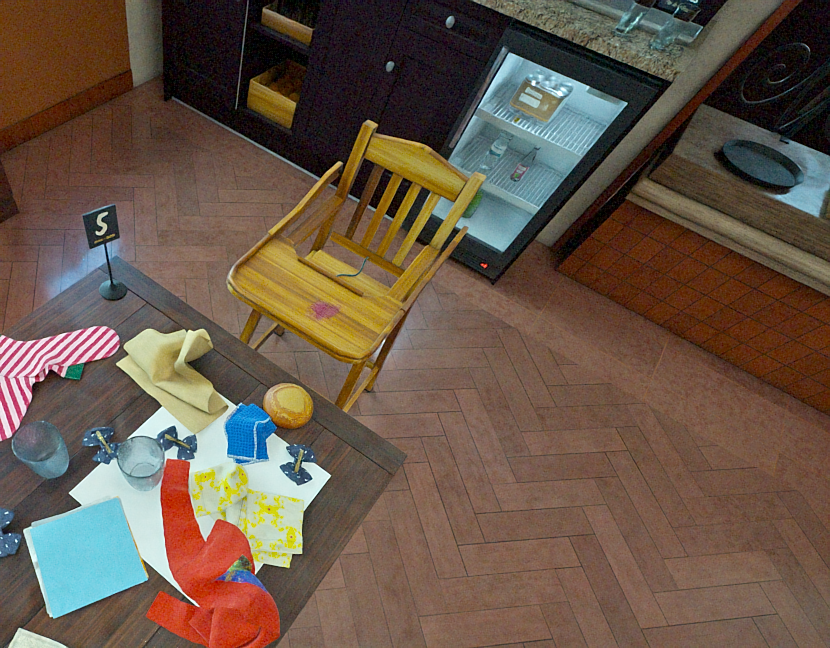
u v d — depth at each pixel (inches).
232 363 36.93
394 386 74.50
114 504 30.29
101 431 32.93
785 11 58.18
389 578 59.89
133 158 96.24
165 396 34.49
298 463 32.47
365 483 33.01
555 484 68.63
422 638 56.79
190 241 86.09
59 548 28.85
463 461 69.09
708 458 73.32
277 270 41.24
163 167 95.72
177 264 83.00
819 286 68.77
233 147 101.18
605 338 83.80
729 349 82.25
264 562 29.47
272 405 34.18
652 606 61.24
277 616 27.31
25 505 30.10
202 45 91.73
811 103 122.31
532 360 79.74
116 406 34.15
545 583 61.42
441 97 72.23
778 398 80.66
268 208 92.54
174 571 28.54
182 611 27.52
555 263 92.42
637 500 68.59
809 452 75.68
